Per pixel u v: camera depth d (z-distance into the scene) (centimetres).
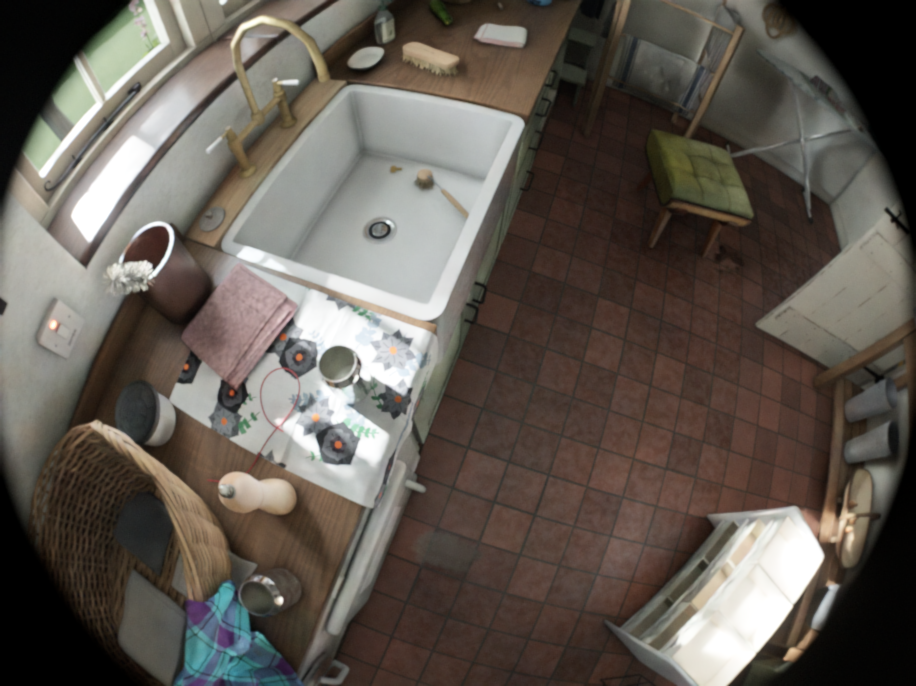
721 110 215.4
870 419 142.8
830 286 125.0
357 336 71.6
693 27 170.9
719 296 182.3
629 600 131.4
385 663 122.1
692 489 148.0
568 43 225.3
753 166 224.2
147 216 67.2
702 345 172.0
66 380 55.3
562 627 128.3
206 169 79.3
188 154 71.6
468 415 160.0
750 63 169.8
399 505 103.4
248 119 85.2
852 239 188.1
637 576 135.1
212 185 83.7
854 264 107.2
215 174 83.1
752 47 158.5
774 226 203.7
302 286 75.2
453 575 137.1
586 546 140.8
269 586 46.4
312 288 75.1
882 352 111.6
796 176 221.1
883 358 132.2
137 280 50.0
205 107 69.6
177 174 71.0
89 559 52.0
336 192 116.1
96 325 61.6
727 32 130.6
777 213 208.3
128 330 69.9
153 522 55.5
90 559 52.1
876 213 157.4
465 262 80.6
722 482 148.4
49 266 45.5
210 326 70.2
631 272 185.1
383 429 65.6
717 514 136.4
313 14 84.8
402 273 105.8
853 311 125.8
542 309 177.1
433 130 106.4
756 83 180.0
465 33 112.0
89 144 61.1
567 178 205.9
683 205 155.8
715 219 171.0
